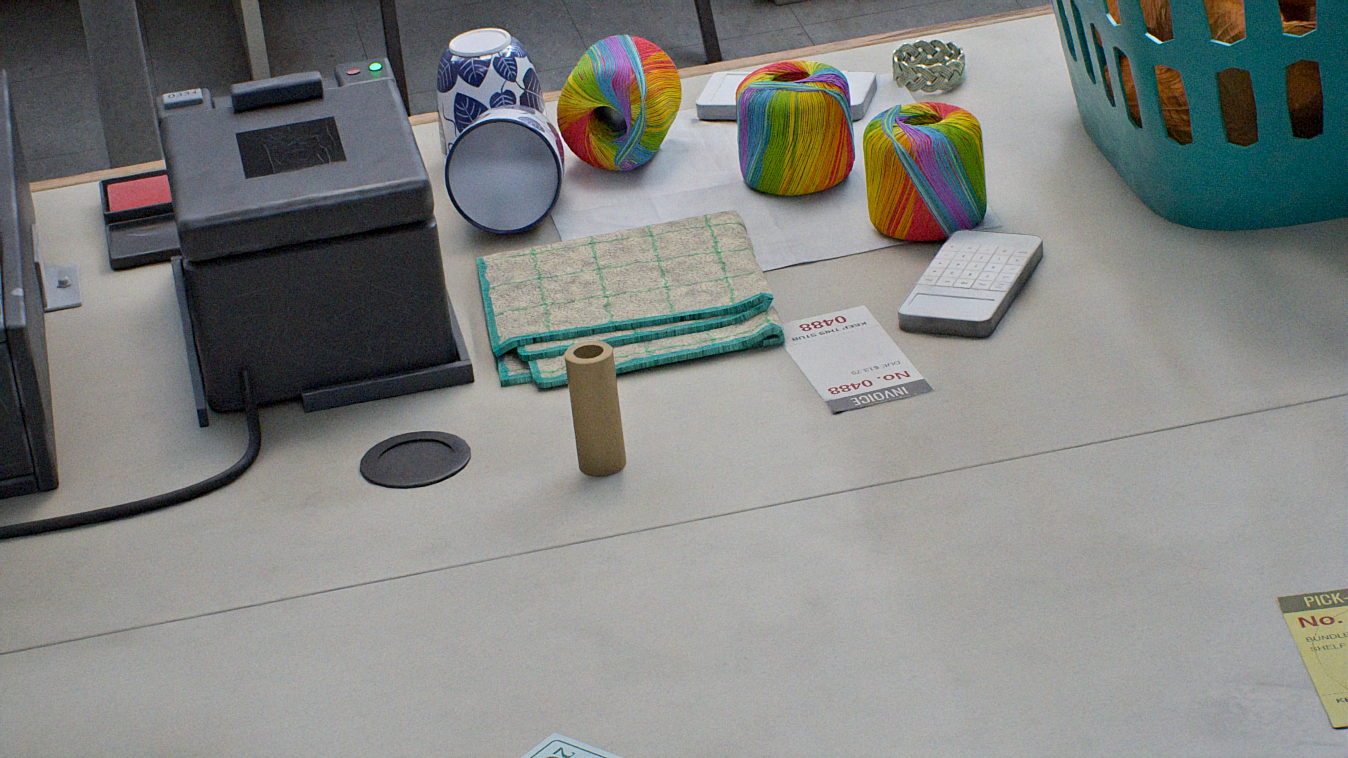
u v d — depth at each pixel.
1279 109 2.076
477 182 2.266
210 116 2.118
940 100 2.352
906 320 2.052
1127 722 1.670
